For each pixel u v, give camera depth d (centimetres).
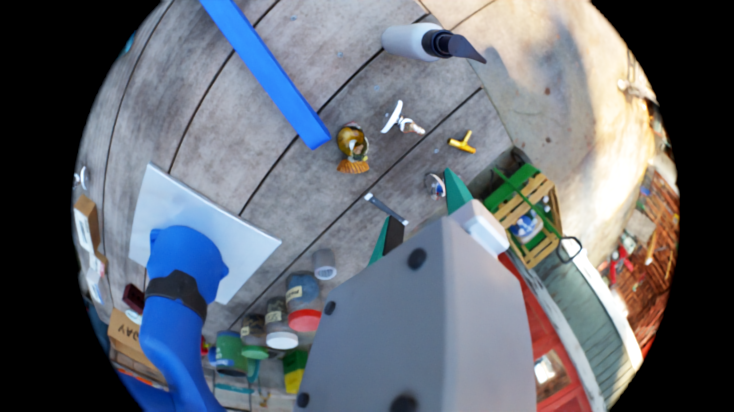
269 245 41.8
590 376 93.4
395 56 27.5
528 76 110.8
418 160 39.4
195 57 19.8
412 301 5.5
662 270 286.2
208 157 29.4
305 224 42.3
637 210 355.6
